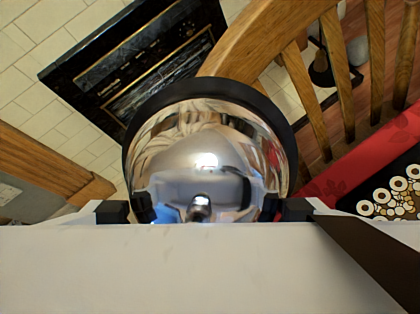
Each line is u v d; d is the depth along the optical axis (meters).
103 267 0.063
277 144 0.136
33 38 0.786
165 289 0.056
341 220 0.081
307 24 0.477
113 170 1.299
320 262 0.064
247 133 0.124
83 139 1.099
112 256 0.067
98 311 0.051
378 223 0.083
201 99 0.134
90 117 1.010
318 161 0.731
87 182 1.209
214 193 0.118
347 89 0.599
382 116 0.728
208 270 0.062
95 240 0.074
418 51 1.231
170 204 0.121
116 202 0.128
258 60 0.458
